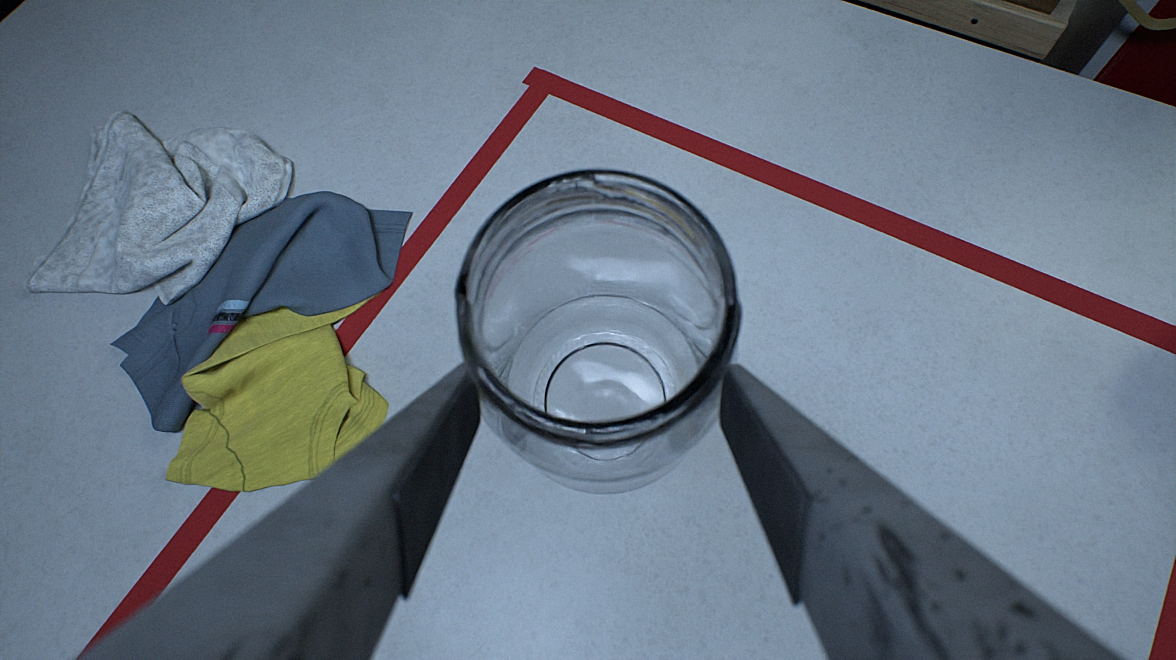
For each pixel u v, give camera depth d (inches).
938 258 21.65
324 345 21.84
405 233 24.10
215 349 21.78
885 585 2.90
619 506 19.66
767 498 4.52
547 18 27.45
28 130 27.98
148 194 23.66
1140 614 17.29
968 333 20.60
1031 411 19.52
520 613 18.81
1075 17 48.71
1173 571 17.58
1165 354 19.76
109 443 22.10
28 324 24.24
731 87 25.14
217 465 21.11
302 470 20.98
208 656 2.46
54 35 30.09
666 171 24.00
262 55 28.28
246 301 22.01
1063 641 2.51
